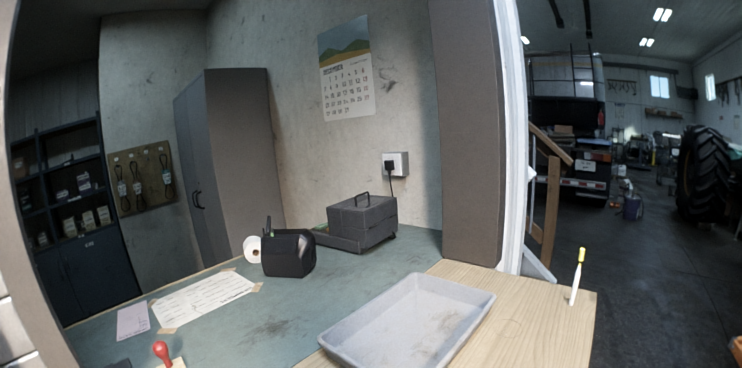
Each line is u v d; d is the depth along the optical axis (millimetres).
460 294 636
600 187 3621
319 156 1451
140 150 1826
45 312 195
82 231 2026
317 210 1590
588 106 4109
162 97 1878
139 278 1963
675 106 8425
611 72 10431
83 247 1934
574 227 3461
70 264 1829
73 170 2008
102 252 2097
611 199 4603
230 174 1508
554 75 4341
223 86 1367
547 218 1967
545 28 8870
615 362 1286
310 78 1329
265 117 1605
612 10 5542
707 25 3079
